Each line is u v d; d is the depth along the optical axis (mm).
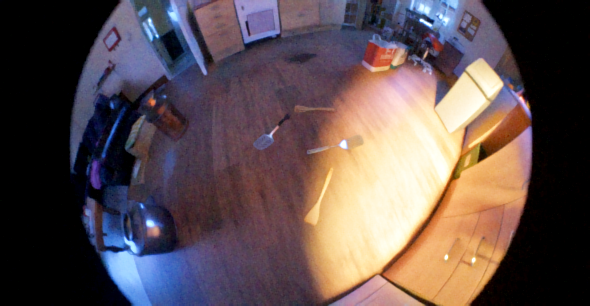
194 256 505
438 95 1166
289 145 857
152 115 591
